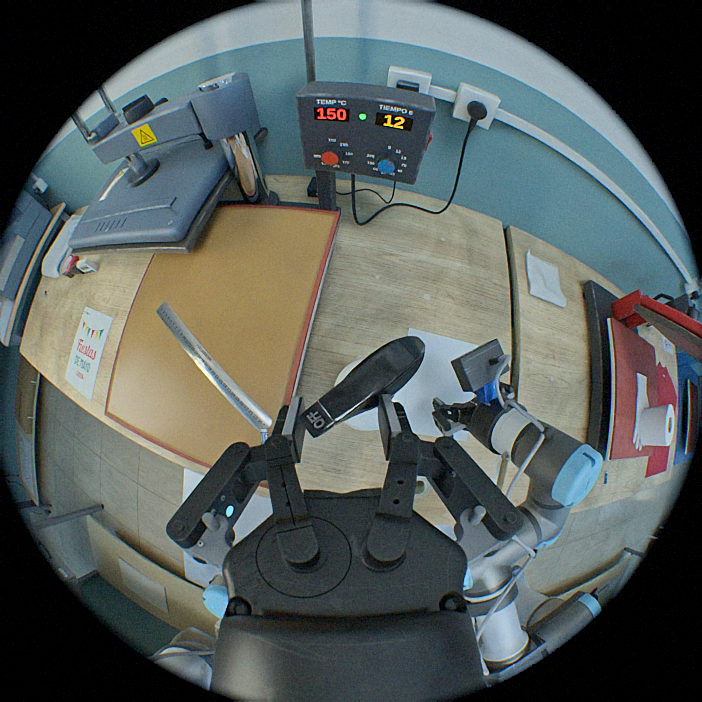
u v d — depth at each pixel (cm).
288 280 39.8
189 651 7.8
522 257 56.6
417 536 6.8
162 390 35.6
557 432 19.1
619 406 35.9
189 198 32.8
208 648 10.2
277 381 36.3
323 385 48.8
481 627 11.1
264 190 43.0
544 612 13.3
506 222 59.3
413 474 8.7
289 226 42.2
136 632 47.2
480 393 30.1
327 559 6.2
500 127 31.8
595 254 51.6
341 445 46.4
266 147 51.2
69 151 30.2
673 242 22.9
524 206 50.6
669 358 51.7
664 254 29.3
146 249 35.3
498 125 31.5
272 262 40.5
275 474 8.9
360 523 7.5
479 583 15.7
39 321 51.5
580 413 47.4
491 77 21.0
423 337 50.9
